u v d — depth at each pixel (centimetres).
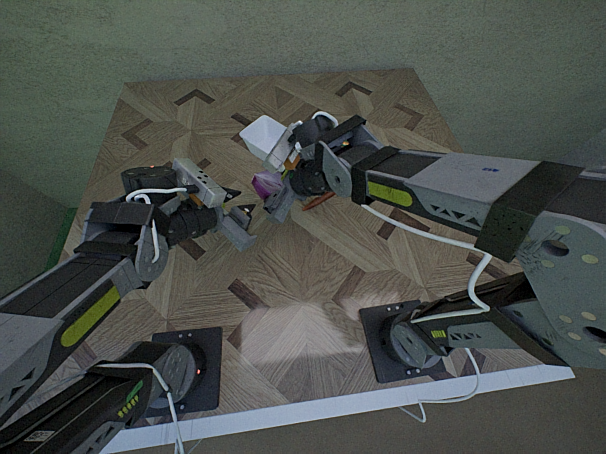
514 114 132.4
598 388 120.1
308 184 38.6
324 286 54.2
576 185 14.9
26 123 103.8
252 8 77.2
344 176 28.5
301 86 89.4
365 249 58.7
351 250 58.5
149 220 24.9
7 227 125.3
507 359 48.1
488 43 95.9
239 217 40.3
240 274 55.1
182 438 41.5
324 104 84.7
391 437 109.4
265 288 53.7
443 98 117.3
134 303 51.6
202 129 77.4
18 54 81.0
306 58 93.0
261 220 61.9
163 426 42.2
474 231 17.6
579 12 89.5
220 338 47.4
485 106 124.9
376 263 57.1
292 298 52.8
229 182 67.5
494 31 92.0
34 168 127.3
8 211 126.5
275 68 95.0
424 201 19.9
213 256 57.0
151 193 28.3
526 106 128.1
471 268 57.0
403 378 44.8
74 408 22.8
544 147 163.1
